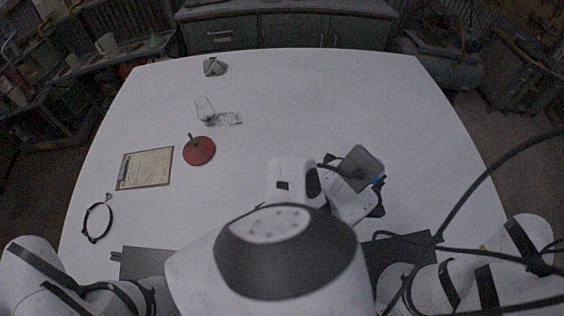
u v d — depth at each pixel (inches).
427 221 22.10
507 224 7.87
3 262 4.29
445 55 54.02
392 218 22.61
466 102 75.50
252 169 26.34
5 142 51.56
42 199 49.81
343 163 9.24
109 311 7.96
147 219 22.51
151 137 29.29
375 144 28.34
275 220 5.16
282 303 3.19
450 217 5.73
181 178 25.61
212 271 4.87
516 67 51.92
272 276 3.45
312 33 46.51
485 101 77.33
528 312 3.27
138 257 18.72
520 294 4.05
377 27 44.35
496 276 5.87
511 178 53.85
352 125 30.16
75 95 60.46
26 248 5.76
